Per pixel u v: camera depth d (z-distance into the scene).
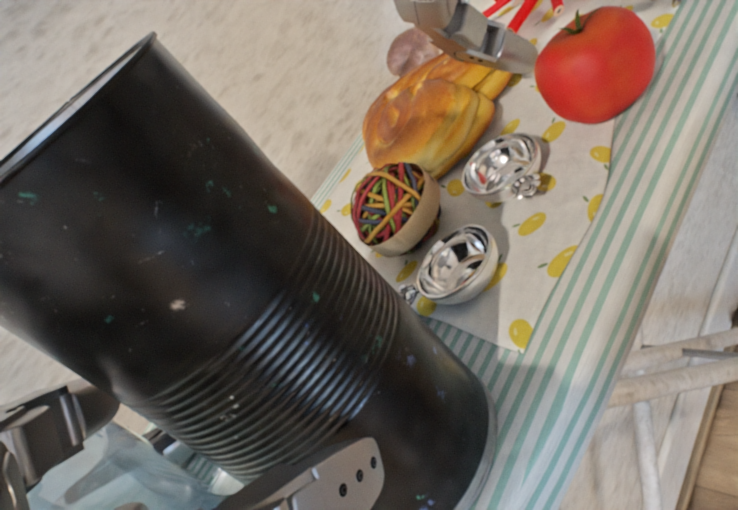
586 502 0.955
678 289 1.156
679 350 0.779
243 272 0.195
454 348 0.328
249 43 0.622
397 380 0.233
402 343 0.239
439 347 0.266
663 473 1.068
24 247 0.170
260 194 0.204
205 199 0.188
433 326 0.351
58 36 0.517
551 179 0.375
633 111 0.372
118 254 0.177
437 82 0.457
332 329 0.215
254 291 0.197
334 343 0.215
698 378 0.604
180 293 0.186
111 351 0.192
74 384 0.257
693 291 1.191
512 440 0.266
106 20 0.540
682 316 1.162
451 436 0.250
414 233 0.386
